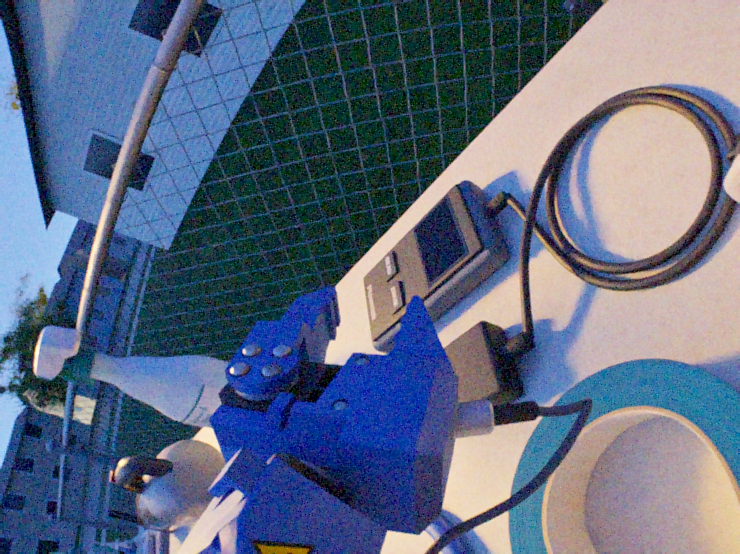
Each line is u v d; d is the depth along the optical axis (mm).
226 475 76
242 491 77
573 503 173
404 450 98
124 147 688
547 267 247
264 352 134
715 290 158
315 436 109
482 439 247
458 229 287
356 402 115
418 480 100
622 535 156
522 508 171
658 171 198
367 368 128
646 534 148
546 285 244
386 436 102
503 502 109
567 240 233
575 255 223
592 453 177
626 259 204
